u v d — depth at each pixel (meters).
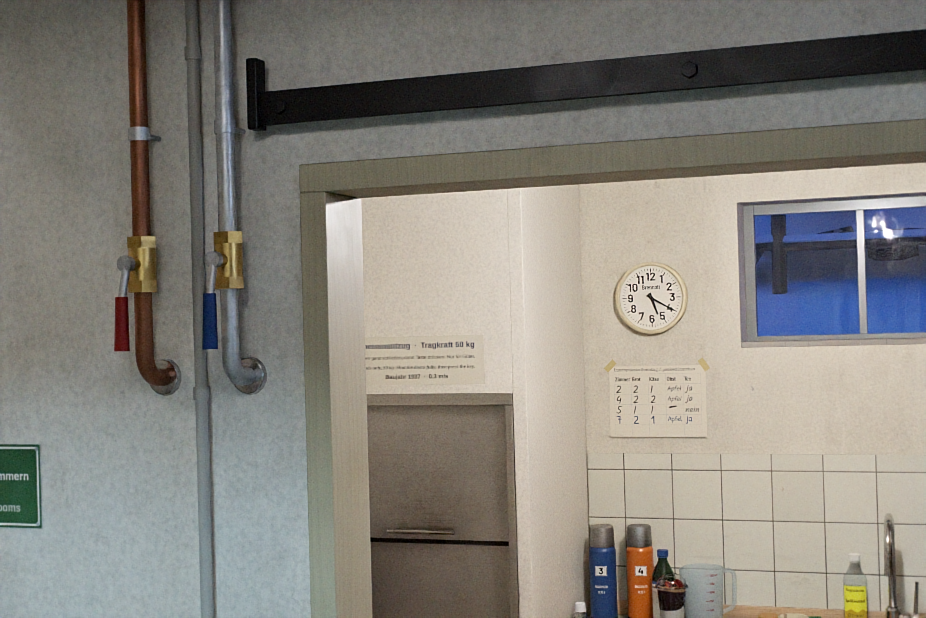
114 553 1.719
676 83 1.439
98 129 1.728
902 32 1.361
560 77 1.482
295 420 1.632
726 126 1.457
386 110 1.552
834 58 1.384
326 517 1.614
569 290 4.100
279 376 1.640
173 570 1.689
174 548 1.689
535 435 3.718
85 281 1.734
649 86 1.449
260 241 1.649
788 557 4.014
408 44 1.583
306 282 1.623
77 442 1.738
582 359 4.222
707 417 4.107
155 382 1.662
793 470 4.009
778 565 4.023
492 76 1.509
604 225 4.216
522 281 3.656
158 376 1.661
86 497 1.733
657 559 4.147
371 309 3.807
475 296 3.702
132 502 1.710
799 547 4.003
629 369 4.185
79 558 1.736
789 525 4.013
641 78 1.451
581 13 1.512
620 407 4.193
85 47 1.735
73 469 1.740
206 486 1.652
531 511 3.661
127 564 1.712
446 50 1.567
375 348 3.800
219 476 1.667
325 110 1.578
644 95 1.488
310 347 1.621
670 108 1.478
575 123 1.514
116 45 1.719
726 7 1.458
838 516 3.965
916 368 3.903
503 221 3.675
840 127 1.413
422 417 3.792
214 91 1.671
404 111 1.545
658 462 4.146
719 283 4.095
